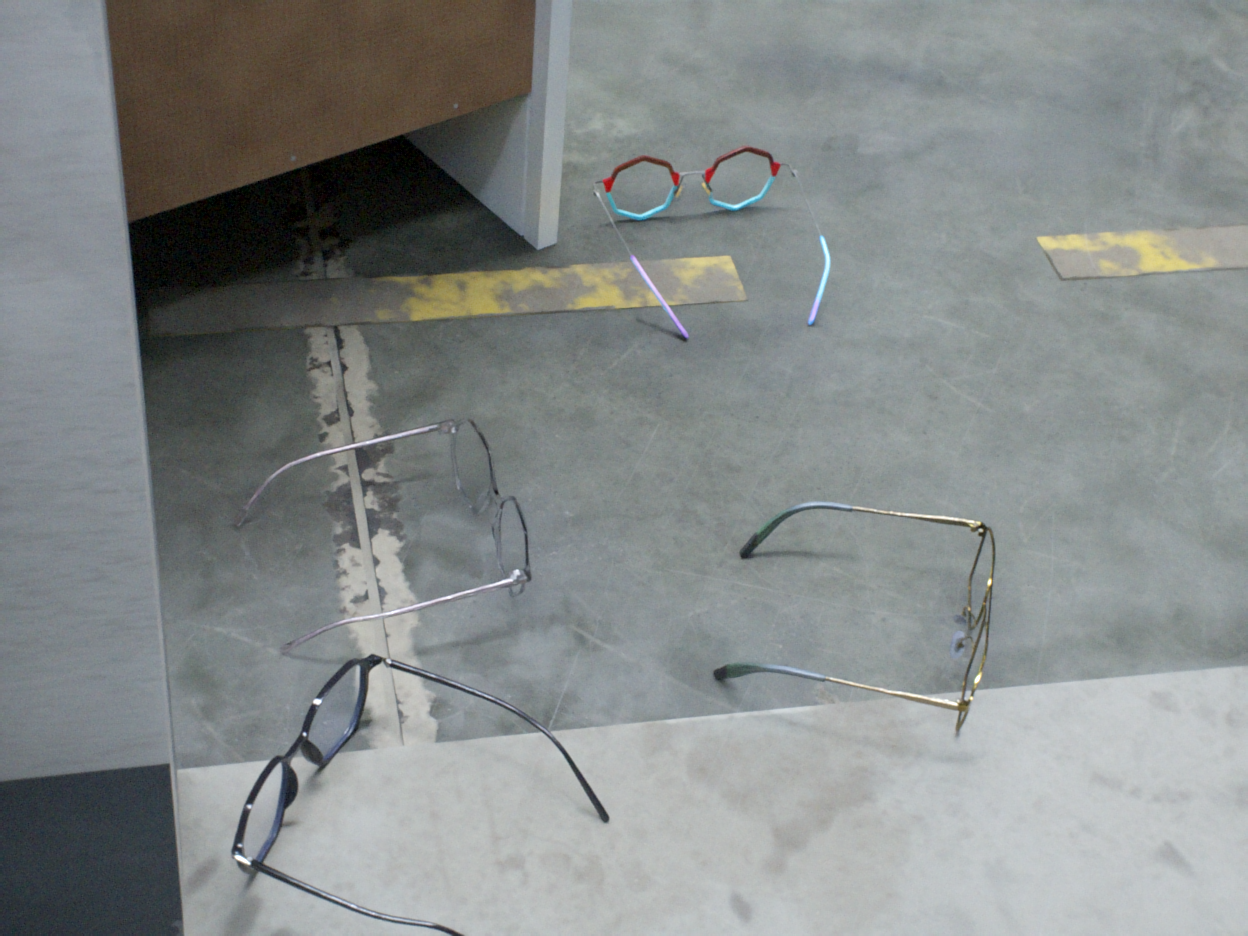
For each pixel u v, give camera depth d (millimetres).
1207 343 1415
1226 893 1073
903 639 1189
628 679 1152
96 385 770
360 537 1225
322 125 1288
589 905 1038
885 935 1038
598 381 1342
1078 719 1153
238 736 1103
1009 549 1251
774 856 1068
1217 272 1476
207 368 1324
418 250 1433
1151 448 1329
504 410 1314
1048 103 1629
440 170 1506
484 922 1026
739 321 1399
